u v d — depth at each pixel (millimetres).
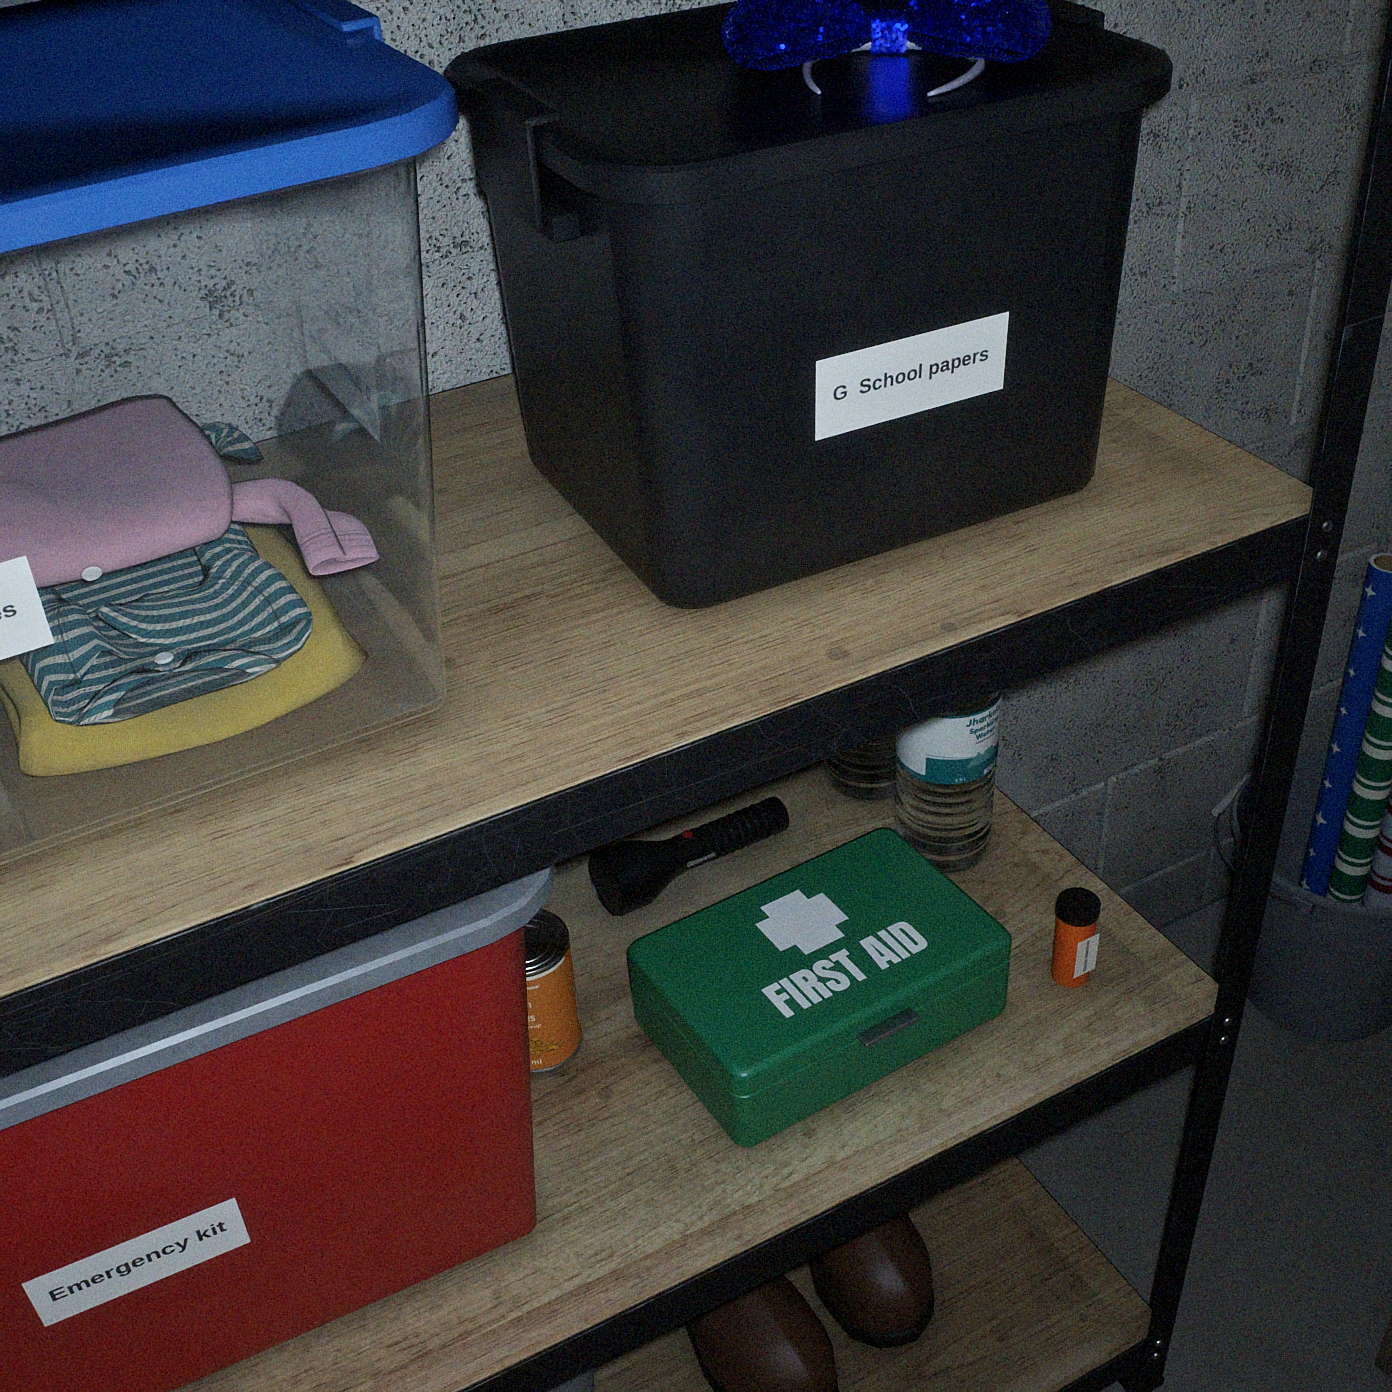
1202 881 2172
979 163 887
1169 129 1487
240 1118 949
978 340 955
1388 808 1886
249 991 886
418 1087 1009
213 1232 996
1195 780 2033
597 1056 1305
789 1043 1194
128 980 773
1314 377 1759
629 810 876
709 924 1299
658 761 868
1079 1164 1872
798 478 951
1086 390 1017
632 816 879
